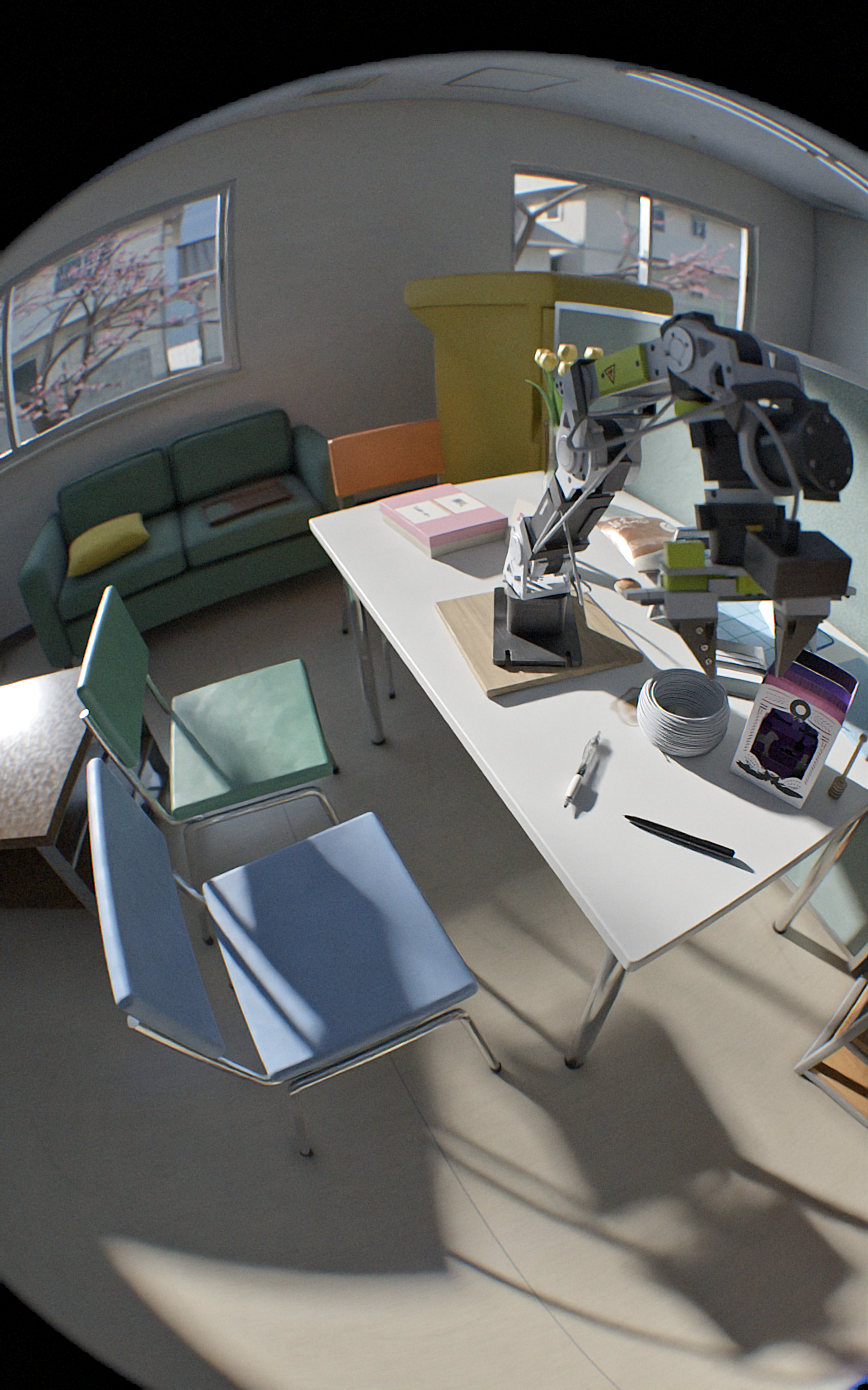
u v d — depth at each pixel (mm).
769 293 2846
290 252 1726
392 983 821
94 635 878
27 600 1593
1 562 1954
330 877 944
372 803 1608
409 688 1936
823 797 708
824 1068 1017
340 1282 769
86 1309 482
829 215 2130
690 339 339
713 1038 1155
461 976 832
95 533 1781
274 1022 767
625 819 687
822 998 1195
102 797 629
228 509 2043
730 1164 947
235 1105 1027
